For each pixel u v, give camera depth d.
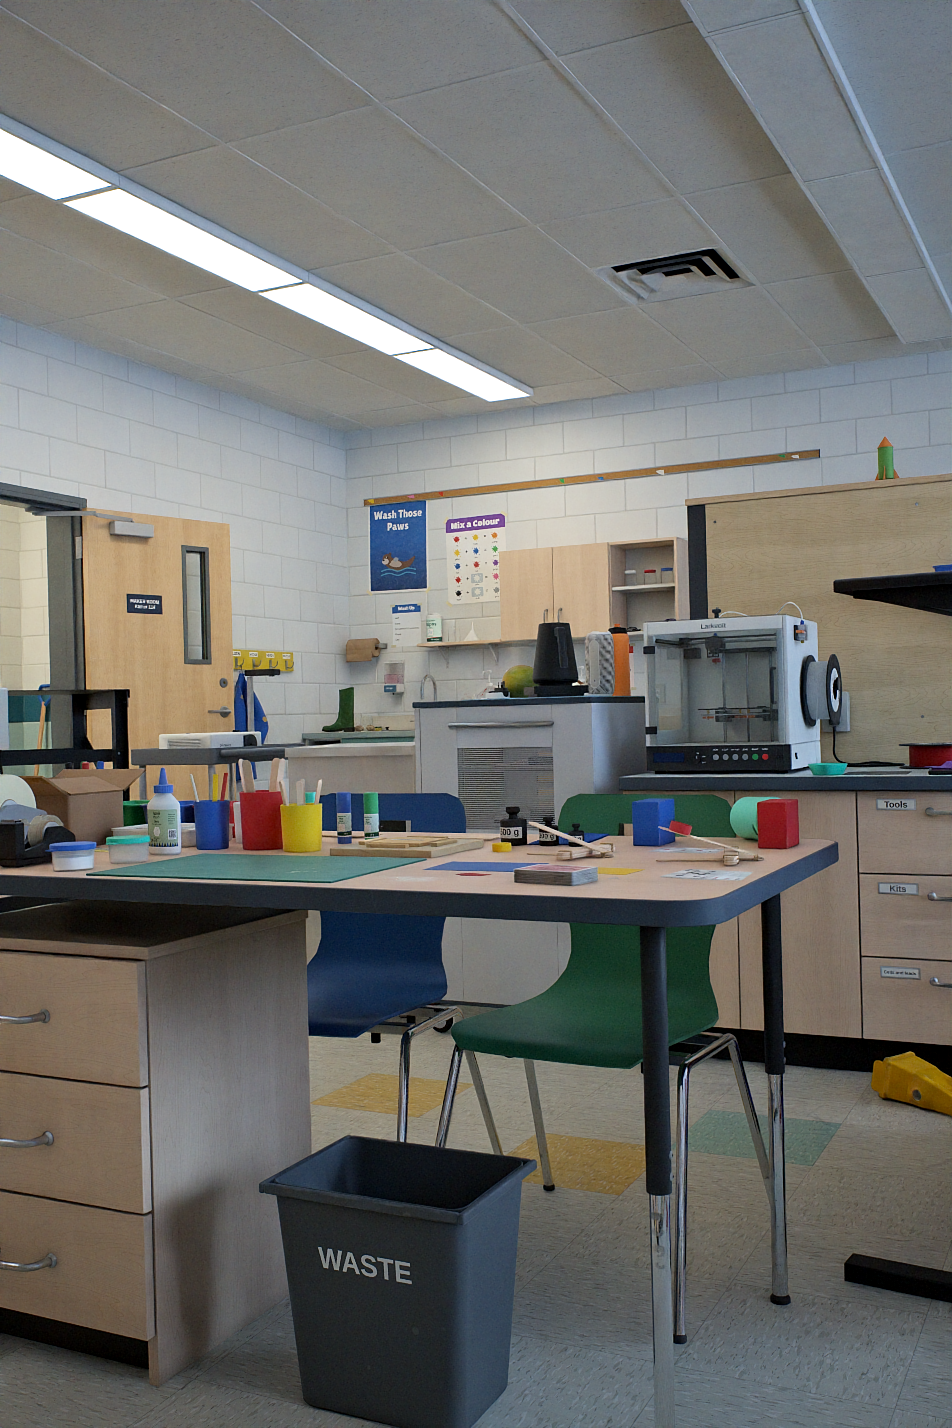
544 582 8.176
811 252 5.781
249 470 8.153
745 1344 1.961
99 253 5.571
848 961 3.362
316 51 3.936
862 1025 3.363
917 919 3.287
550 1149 2.870
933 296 6.290
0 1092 1.978
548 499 8.485
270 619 8.315
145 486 7.287
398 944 2.695
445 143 4.592
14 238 5.374
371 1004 2.481
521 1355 1.945
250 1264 2.076
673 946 2.429
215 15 3.721
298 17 3.743
